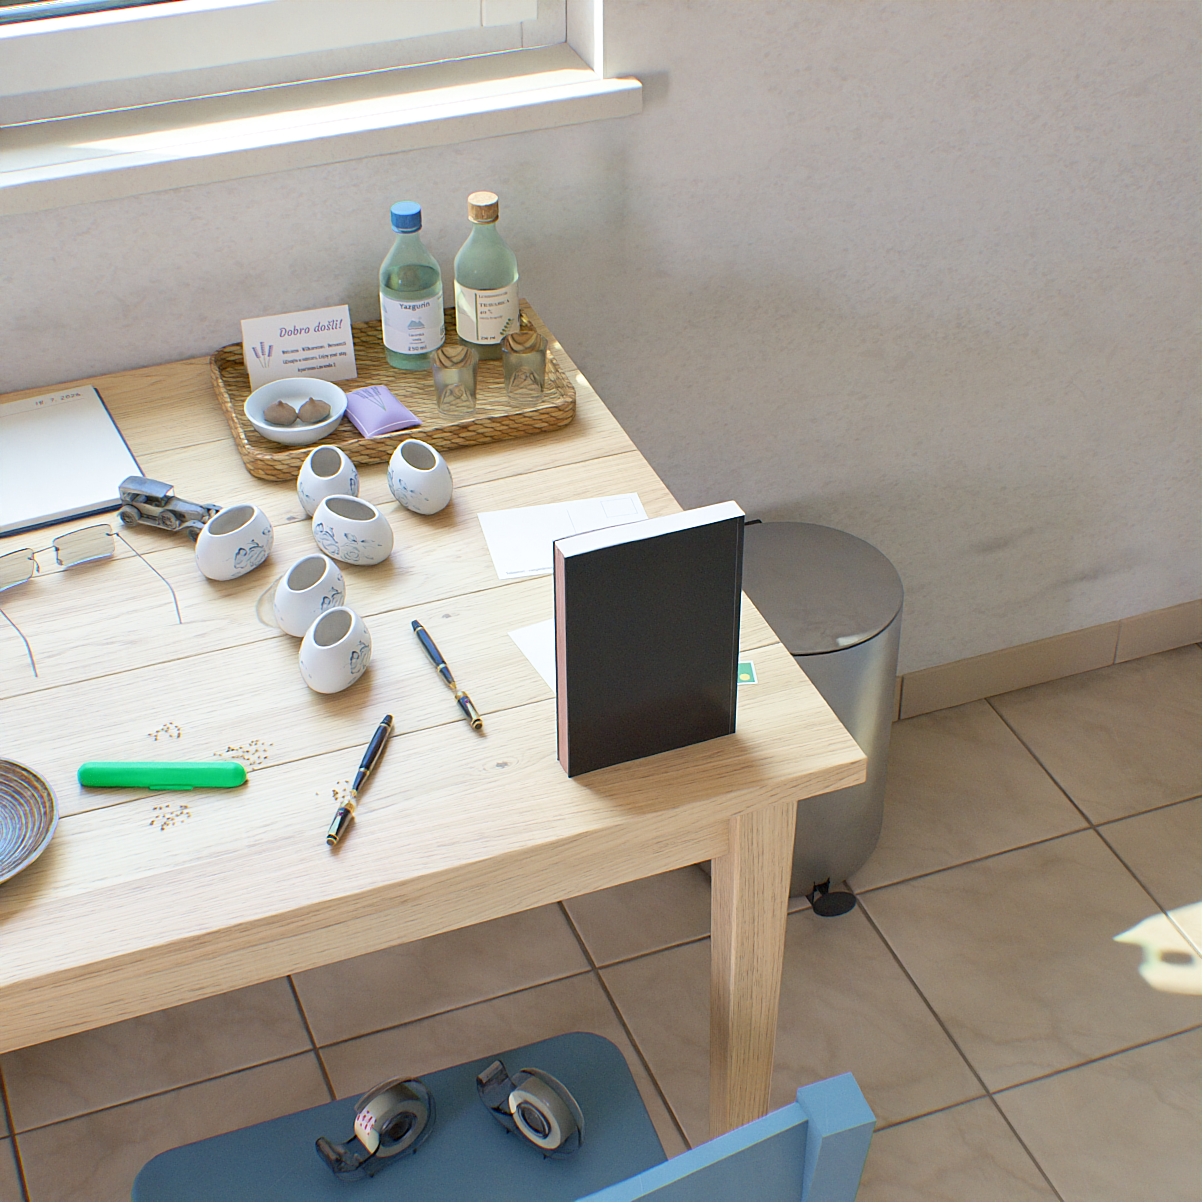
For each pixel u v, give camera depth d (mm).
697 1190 1242
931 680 2884
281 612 1801
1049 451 2739
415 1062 2428
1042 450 2733
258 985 2520
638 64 2215
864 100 2341
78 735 1720
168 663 1794
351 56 2202
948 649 2874
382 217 2205
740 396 2506
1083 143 2483
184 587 1879
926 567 2773
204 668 1789
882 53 2316
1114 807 2771
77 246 2100
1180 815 2759
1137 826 2743
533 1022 2476
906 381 2586
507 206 2251
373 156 2132
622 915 2614
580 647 1610
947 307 2545
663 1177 1227
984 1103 2383
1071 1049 2446
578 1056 1834
